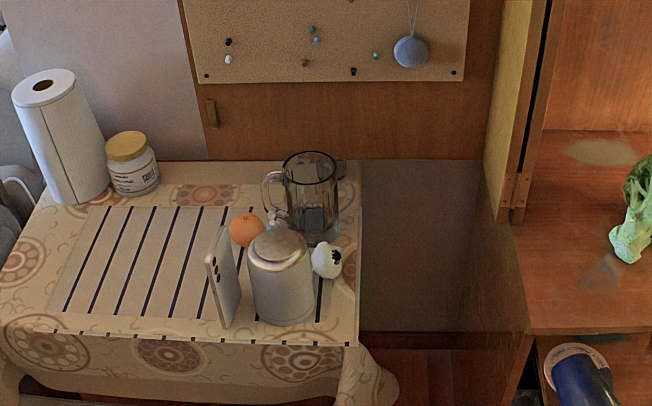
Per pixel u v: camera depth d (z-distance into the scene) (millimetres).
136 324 938
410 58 903
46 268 1042
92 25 1084
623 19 962
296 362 933
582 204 971
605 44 998
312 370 959
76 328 937
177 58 1124
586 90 1063
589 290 838
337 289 972
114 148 1124
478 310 1226
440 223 1363
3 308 975
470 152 1054
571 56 1020
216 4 887
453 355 1592
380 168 1269
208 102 1014
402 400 1560
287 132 1054
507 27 837
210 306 961
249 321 935
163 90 1174
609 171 1029
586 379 755
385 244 1420
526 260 889
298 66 951
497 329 1029
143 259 1046
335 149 1072
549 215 957
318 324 924
